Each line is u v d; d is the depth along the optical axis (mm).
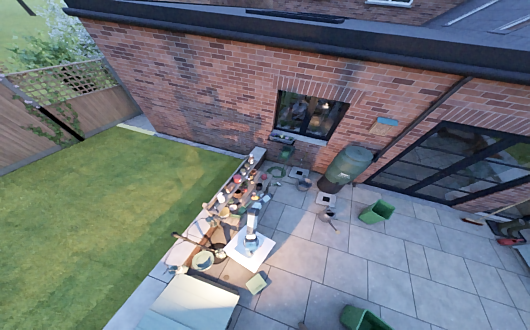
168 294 1549
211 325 1414
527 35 2361
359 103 2265
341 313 2096
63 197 3009
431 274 2501
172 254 2059
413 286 2370
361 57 1752
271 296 2164
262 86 2503
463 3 5649
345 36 1728
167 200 3139
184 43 2329
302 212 3091
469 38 2697
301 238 2740
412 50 1660
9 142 3158
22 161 3407
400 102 2101
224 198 1936
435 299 2279
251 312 2037
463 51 1559
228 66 2408
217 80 2657
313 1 6870
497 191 2792
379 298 2238
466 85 1769
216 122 3505
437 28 4955
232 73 2479
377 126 2361
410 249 2749
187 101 3256
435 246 2820
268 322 1984
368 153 2595
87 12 2277
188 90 3016
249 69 2349
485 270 2603
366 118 2414
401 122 2305
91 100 4004
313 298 2182
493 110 1875
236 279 2266
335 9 6865
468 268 2605
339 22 2801
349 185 3668
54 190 3098
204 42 2235
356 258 2582
